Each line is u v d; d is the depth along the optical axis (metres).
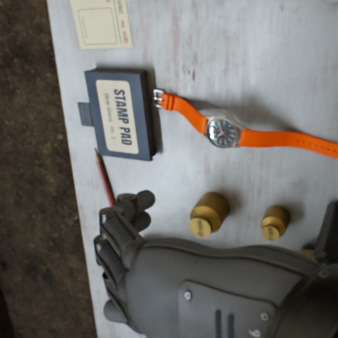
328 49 0.439
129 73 0.522
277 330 0.143
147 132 0.549
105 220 0.229
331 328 0.130
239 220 0.575
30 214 2.142
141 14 0.503
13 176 2.066
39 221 2.136
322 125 0.475
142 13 0.502
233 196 0.563
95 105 0.563
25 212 2.151
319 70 0.451
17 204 2.146
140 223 0.270
